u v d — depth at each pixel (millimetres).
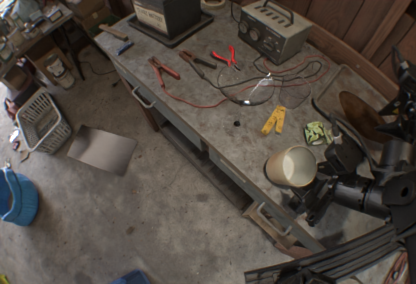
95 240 1241
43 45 1417
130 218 1307
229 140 536
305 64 640
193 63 610
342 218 447
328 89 593
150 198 1360
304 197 300
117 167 1442
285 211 463
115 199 1357
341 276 368
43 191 1372
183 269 1178
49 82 1828
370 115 556
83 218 1300
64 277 1118
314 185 477
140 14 667
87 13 1642
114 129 1569
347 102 574
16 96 1303
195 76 621
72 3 1514
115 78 1778
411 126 256
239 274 1158
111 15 1803
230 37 692
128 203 1347
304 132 541
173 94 596
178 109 576
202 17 741
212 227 1282
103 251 1214
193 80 615
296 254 866
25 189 1177
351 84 605
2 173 1101
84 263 1172
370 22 501
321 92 561
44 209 1315
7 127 1633
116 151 1490
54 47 1538
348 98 580
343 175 263
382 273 375
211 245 1237
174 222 1298
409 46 433
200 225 1288
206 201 1348
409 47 435
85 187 1390
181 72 629
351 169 242
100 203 1345
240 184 631
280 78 614
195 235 1264
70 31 1430
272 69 629
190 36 690
